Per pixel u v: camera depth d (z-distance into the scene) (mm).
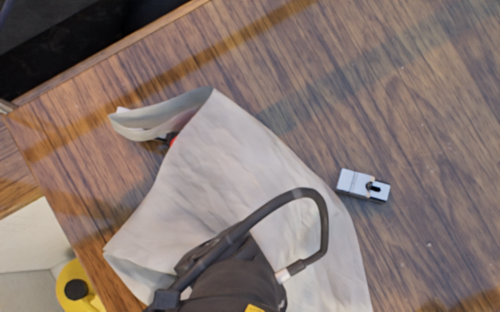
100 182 550
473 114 550
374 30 554
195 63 554
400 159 548
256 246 350
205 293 254
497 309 541
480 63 552
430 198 546
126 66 555
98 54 760
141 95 553
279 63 554
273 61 554
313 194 268
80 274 1170
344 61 553
